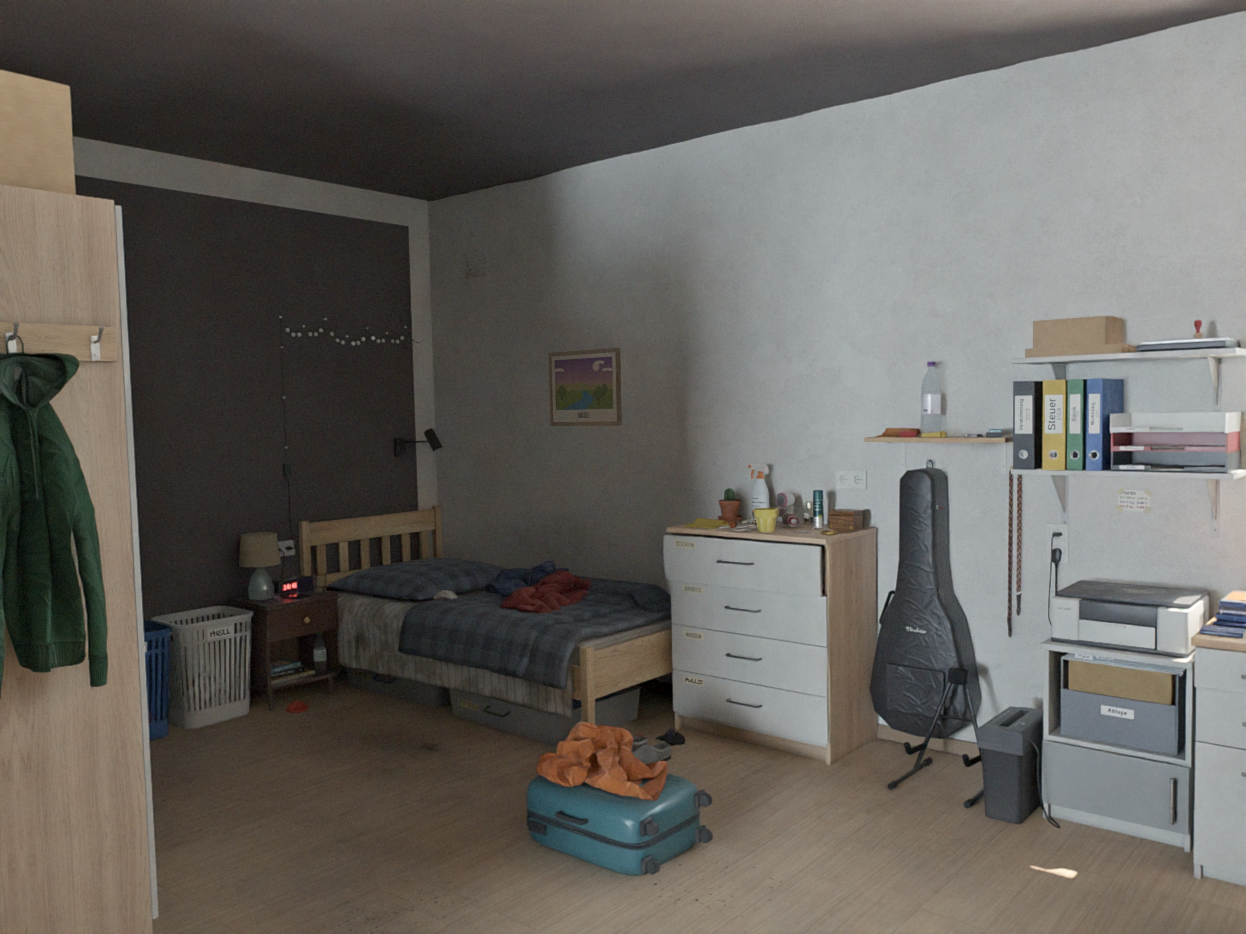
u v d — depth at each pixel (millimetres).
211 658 4737
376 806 3730
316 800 3801
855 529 4237
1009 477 3903
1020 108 3844
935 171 4071
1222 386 3471
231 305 5150
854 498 4393
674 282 4945
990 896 2953
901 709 4117
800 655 4089
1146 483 3644
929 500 4003
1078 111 3712
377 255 5827
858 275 4316
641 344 5102
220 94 4005
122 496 2662
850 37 3531
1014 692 3998
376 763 4189
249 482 5250
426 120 4422
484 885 3090
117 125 4397
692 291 4879
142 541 4833
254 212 5234
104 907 2653
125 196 4733
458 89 4007
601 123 4527
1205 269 3482
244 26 3313
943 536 4076
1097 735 3401
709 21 3356
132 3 3111
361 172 5347
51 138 2590
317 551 5518
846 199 4329
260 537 5008
